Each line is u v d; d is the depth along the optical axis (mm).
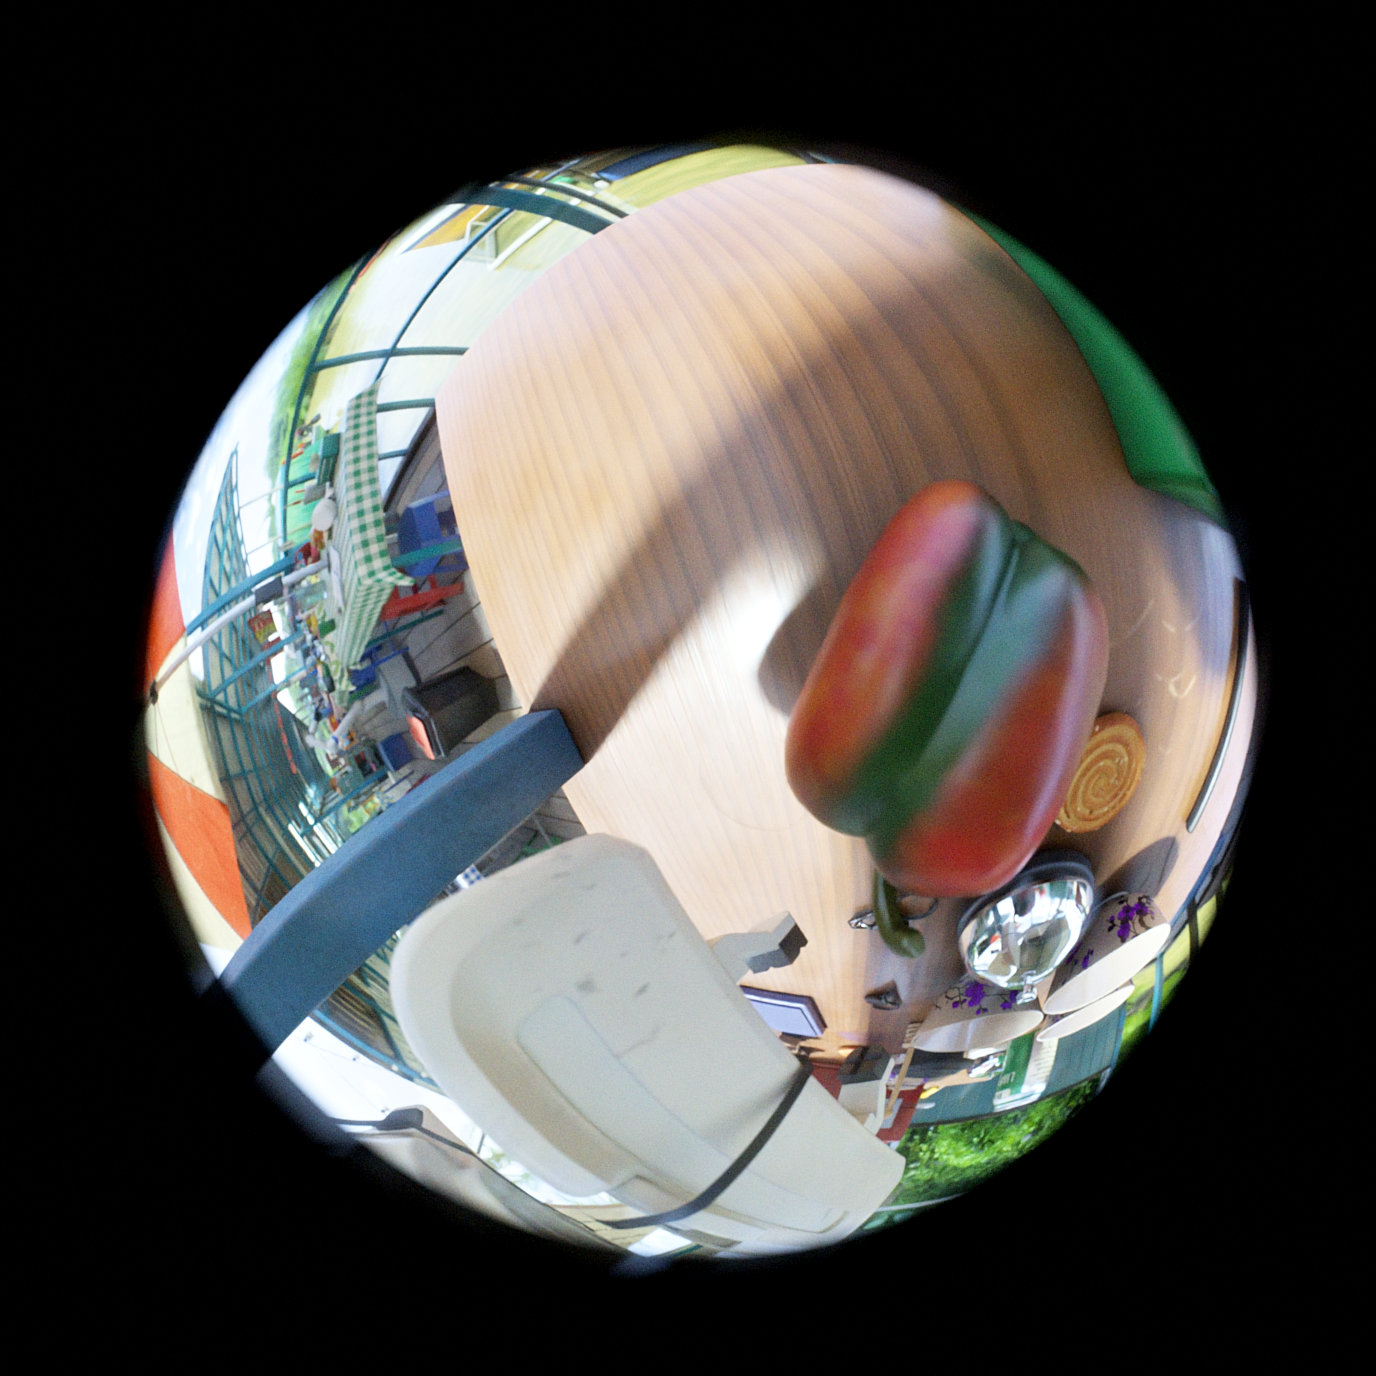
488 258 723
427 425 1238
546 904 59
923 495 56
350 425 467
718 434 107
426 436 1317
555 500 148
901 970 181
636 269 74
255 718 3233
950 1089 874
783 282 63
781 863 181
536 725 192
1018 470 66
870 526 100
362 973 2164
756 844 183
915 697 55
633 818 222
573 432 128
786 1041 302
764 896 200
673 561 137
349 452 504
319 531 735
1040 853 104
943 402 68
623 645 166
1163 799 57
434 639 2025
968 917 124
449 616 1807
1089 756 79
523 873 60
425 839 128
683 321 86
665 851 223
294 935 51
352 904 86
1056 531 67
